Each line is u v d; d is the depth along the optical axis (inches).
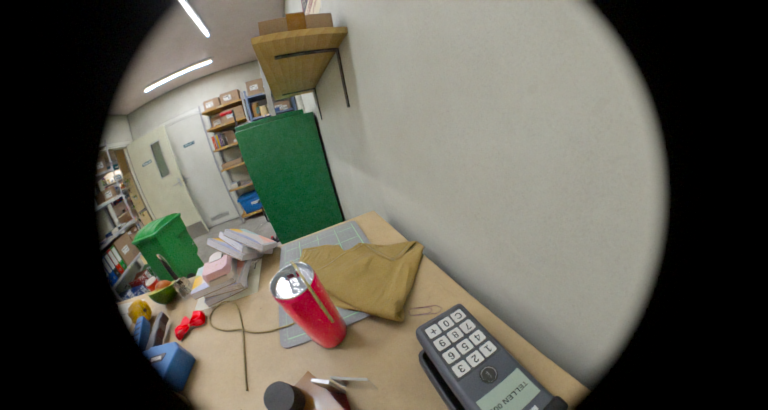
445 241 13.92
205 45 52.50
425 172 13.38
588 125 3.92
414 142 13.29
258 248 14.56
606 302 3.98
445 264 14.94
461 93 8.19
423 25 8.10
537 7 3.43
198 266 63.25
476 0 5.08
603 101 3.17
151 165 72.01
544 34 3.82
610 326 3.60
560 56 3.77
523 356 5.98
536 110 5.41
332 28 14.90
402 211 19.24
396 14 9.29
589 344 4.43
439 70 8.73
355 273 12.76
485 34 5.69
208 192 104.73
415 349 7.89
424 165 13.20
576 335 5.20
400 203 19.03
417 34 8.78
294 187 51.71
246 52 78.42
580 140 4.34
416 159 13.84
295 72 24.50
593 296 4.58
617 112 2.88
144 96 55.03
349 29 15.26
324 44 17.40
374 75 14.69
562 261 5.94
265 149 44.82
